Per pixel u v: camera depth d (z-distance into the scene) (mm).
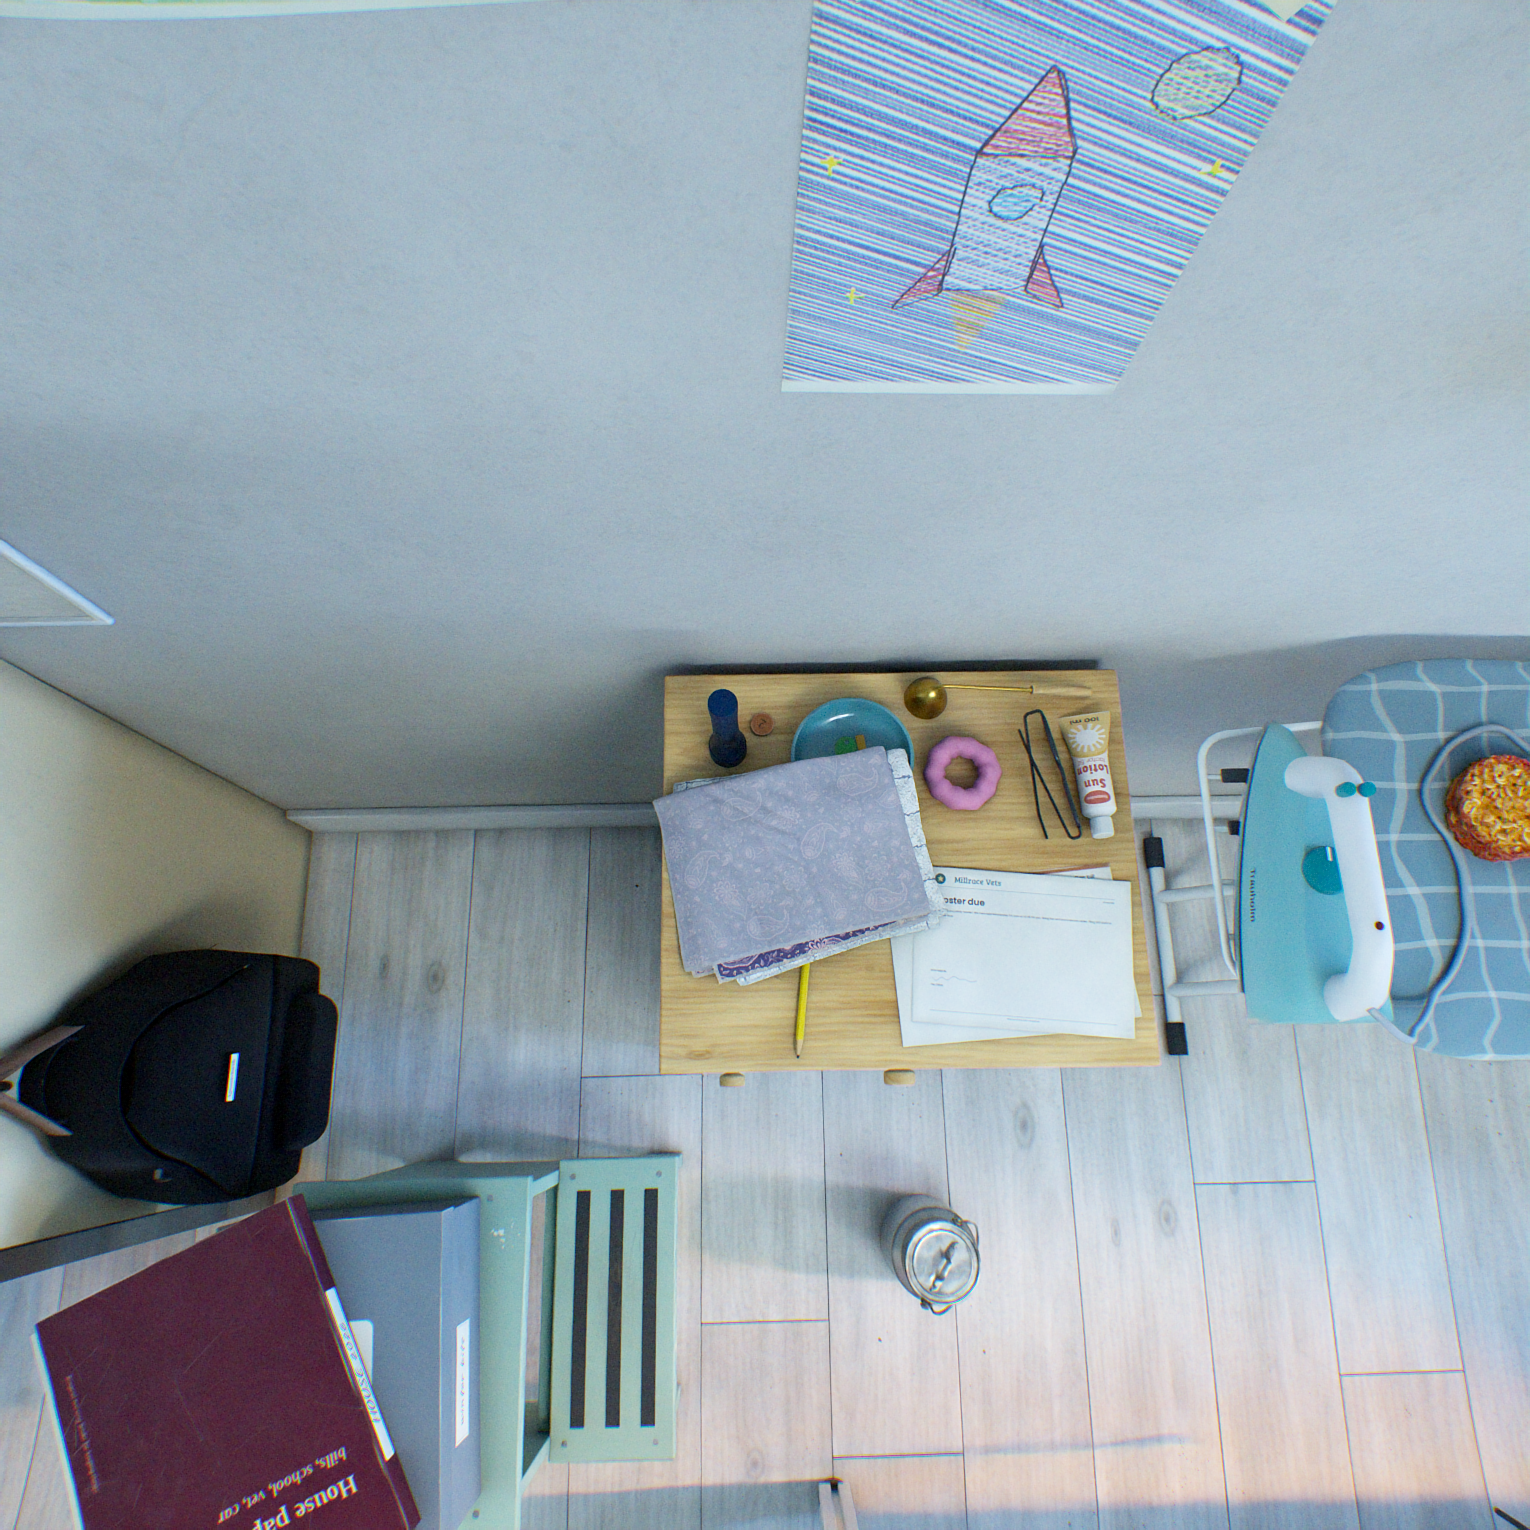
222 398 698
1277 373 697
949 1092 1792
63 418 714
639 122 502
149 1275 1063
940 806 1118
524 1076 1783
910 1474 1645
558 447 760
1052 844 1110
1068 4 448
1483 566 980
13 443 740
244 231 560
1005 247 583
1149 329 652
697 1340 1687
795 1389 1672
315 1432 1030
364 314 625
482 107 492
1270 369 693
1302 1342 1706
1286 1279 1730
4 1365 1654
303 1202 1109
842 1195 1746
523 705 1295
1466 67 481
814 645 1127
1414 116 505
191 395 694
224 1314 1055
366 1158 1745
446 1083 1777
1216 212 563
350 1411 1036
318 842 1877
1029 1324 1704
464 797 1725
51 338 636
